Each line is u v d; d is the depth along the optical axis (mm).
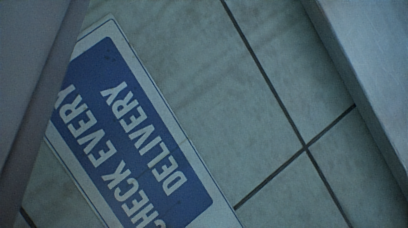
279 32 562
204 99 535
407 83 582
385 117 572
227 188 546
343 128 594
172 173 524
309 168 580
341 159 594
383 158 614
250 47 551
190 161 530
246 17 548
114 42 500
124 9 504
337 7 547
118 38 501
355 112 599
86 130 493
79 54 489
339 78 590
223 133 543
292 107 570
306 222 580
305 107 576
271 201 565
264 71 557
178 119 526
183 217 529
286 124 568
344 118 594
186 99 528
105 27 497
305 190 579
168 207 523
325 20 545
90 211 498
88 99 493
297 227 577
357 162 602
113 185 504
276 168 566
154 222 519
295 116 572
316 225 585
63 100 485
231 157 547
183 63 526
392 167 596
